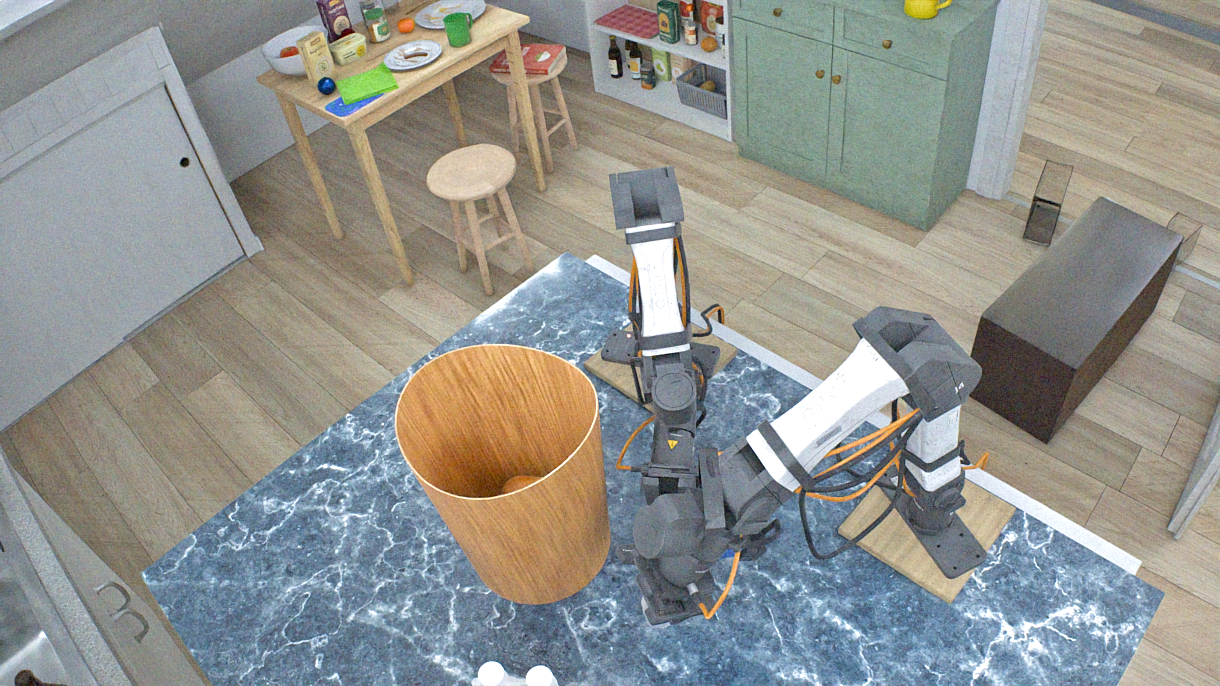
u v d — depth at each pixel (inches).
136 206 115.81
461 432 47.47
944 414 38.35
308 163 123.16
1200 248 113.24
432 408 44.88
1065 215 120.85
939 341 35.96
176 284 126.27
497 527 40.37
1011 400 94.30
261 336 119.77
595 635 45.73
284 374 113.86
